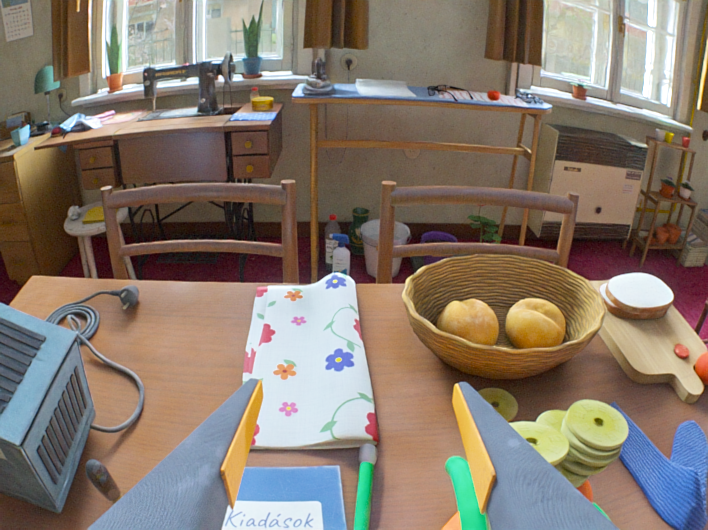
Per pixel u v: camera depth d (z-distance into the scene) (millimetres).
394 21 1958
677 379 468
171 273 2106
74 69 1695
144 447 399
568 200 749
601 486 361
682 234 2409
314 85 1650
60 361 317
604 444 249
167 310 615
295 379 506
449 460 252
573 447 259
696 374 473
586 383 505
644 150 2059
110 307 609
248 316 616
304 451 422
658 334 555
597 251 2465
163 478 91
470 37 2003
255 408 140
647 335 555
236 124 1594
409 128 2229
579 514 78
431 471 403
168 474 93
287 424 447
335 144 1912
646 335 555
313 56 2028
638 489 344
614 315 603
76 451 345
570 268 2277
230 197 743
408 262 2283
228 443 113
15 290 1845
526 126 2237
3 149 1601
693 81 2051
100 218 1579
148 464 380
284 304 635
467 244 809
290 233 757
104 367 496
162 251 777
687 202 2098
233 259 2250
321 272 2172
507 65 2073
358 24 1741
